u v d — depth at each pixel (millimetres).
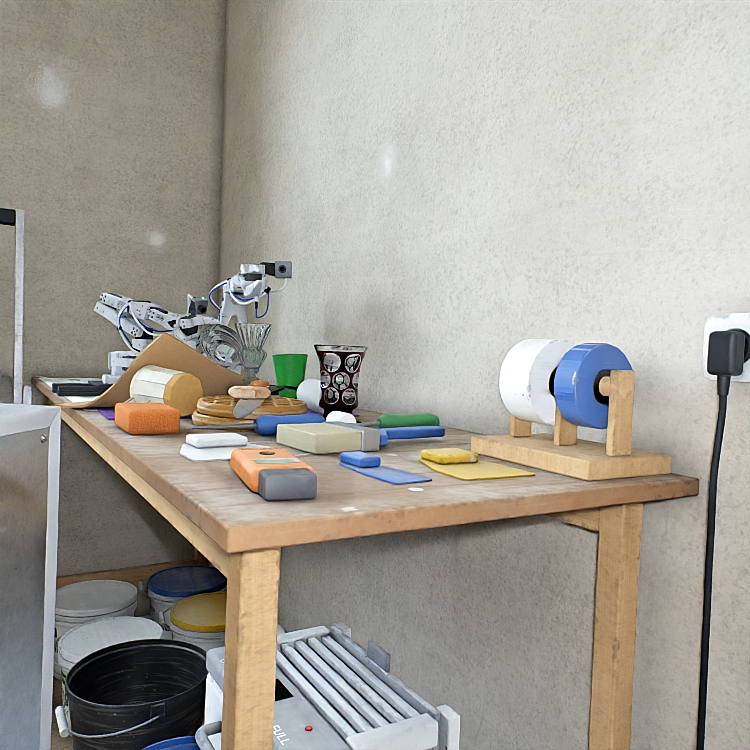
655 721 831
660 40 839
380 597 1383
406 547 1303
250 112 2076
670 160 824
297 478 576
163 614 1818
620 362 801
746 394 739
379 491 627
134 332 1488
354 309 1495
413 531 1284
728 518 754
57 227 2062
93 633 1667
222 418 1008
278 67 1889
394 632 1336
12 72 1980
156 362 1176
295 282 1770
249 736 558
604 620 806
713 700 768
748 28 746
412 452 870
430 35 1261
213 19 2267
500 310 1081
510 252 1063
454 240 1188
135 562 2238
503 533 1068
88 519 2155
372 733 760
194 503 559
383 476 689
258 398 1068
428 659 1236
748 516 736
